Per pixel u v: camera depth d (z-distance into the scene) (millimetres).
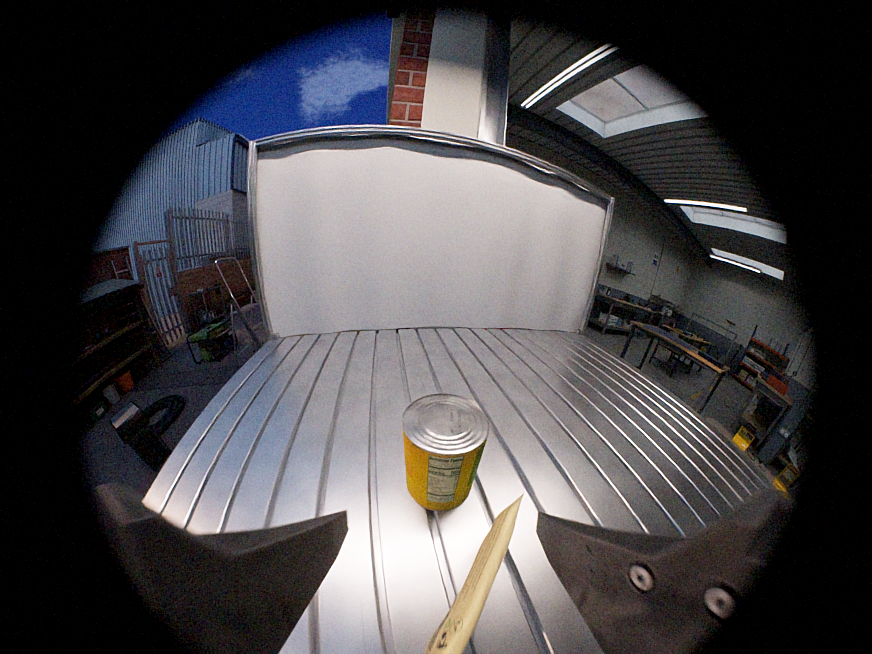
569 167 2664
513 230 572
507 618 114
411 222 509
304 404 334
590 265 684
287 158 314
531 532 185
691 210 2291
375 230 494
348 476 230
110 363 857
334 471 232
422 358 501
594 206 551
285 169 331
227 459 207
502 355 551
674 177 1562
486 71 297
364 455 259
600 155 2000
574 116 1389
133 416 551
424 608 123
